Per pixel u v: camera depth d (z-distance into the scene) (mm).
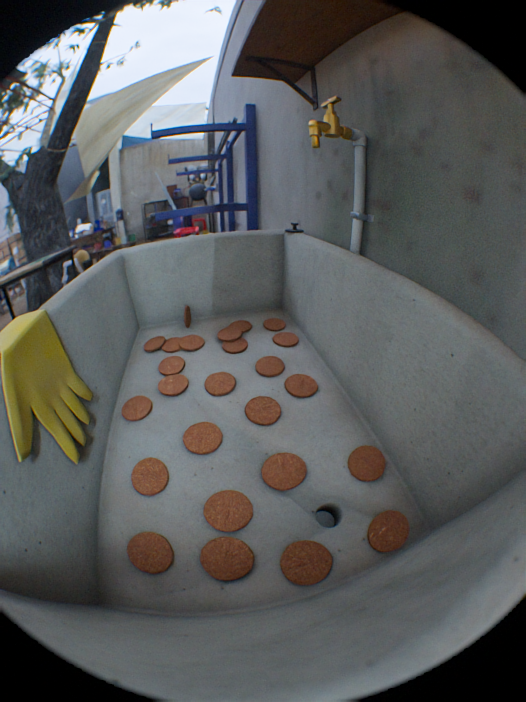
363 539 206
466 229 174
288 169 615
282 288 717
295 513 253
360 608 65
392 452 297
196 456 331
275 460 319
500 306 153
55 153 1569
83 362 309
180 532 226
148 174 6151
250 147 820
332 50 167
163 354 556
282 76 282
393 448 295
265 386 462
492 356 137
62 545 119
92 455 271
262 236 610
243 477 303
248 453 338
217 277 649
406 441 267
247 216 1040
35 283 2481
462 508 145
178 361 518
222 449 344
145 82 1527
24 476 118
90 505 213
